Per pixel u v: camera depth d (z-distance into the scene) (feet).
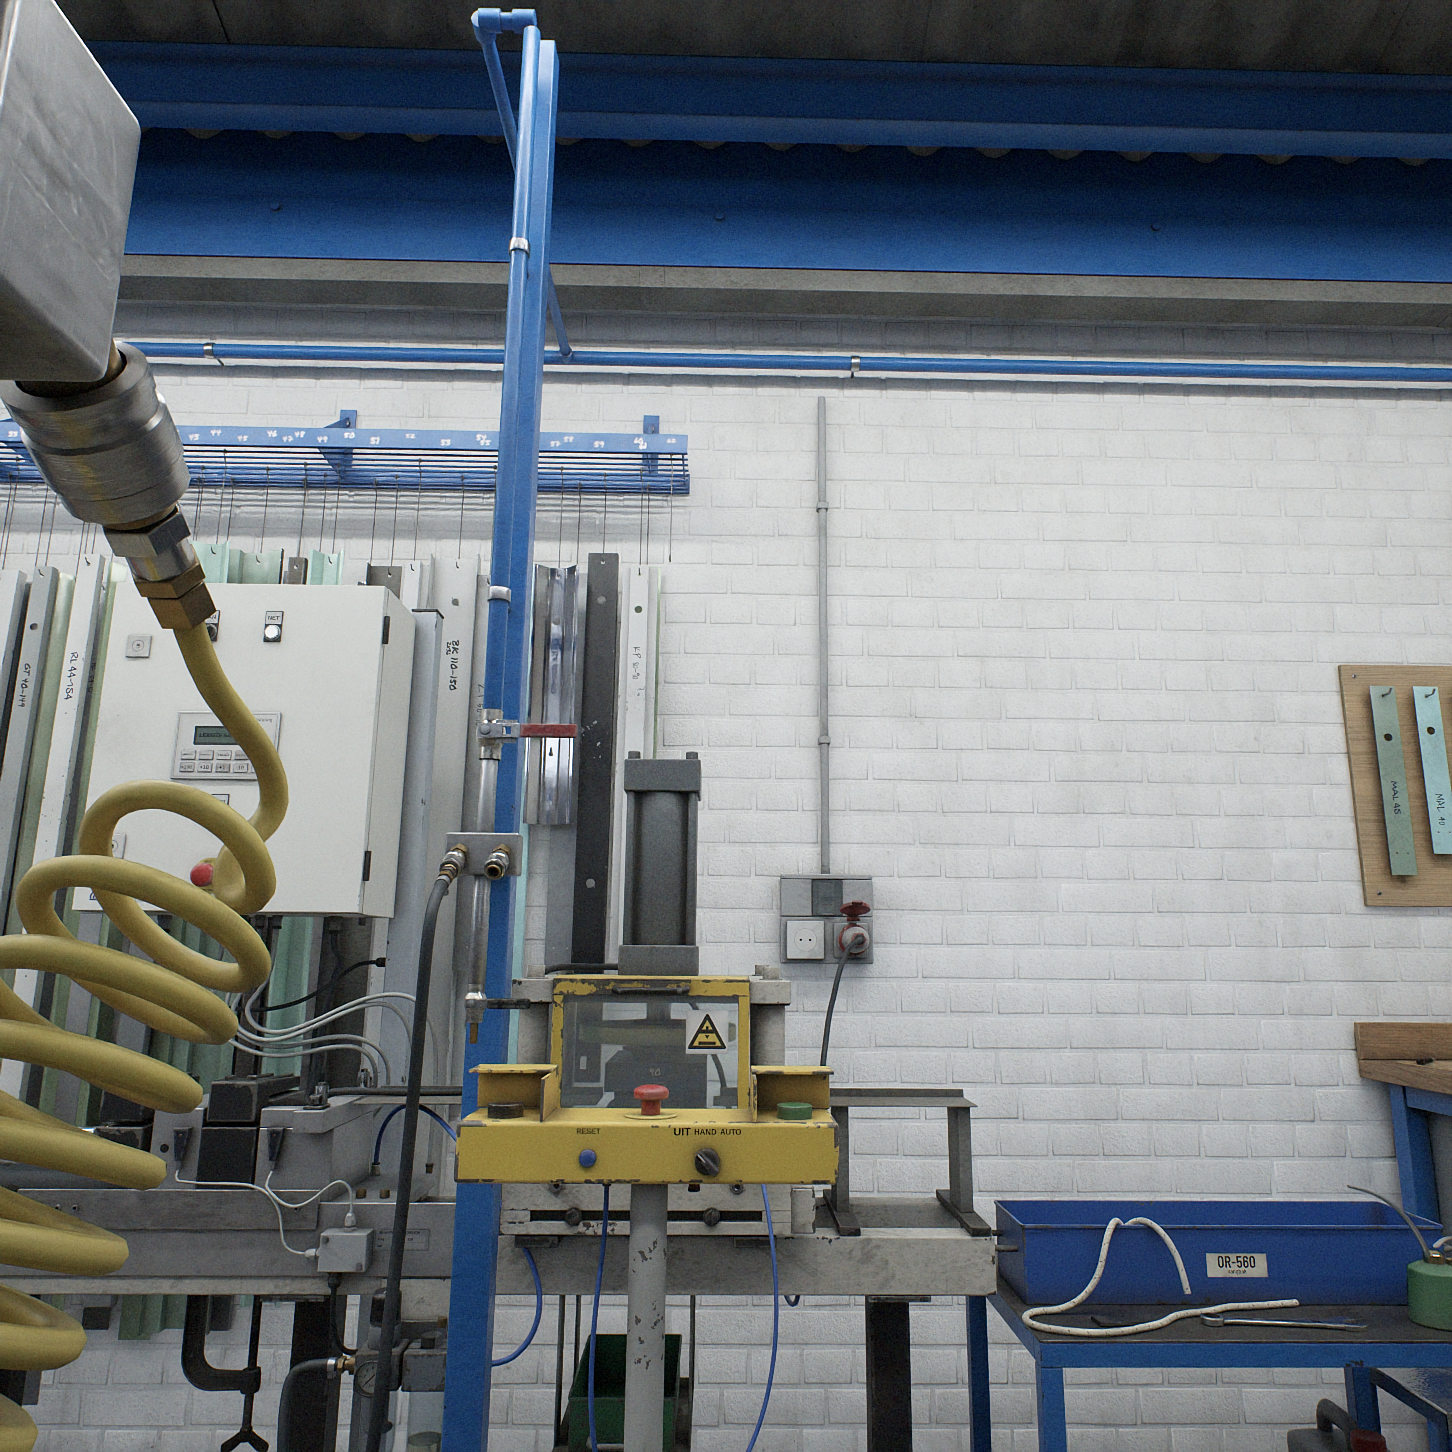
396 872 6.606
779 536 8.898
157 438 0.753
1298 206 8.879
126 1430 7.410
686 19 8.093
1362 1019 8.187
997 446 9.106
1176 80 8.226
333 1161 5.294
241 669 6.193
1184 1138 7.968
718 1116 4.067
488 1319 4.606
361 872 5.970
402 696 6.684
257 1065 7.605
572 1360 7.557
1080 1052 8.088
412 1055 4.168
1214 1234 5.346
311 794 6.052
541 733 4.776
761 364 8.936
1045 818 8.449
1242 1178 7.916
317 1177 5.251
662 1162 3.899
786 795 8.433
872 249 8.686
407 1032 6.045
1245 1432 7.563
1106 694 8.676
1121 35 8.186
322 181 8.713
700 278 8.609
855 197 8.798
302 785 6.061
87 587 8.061
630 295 8.699
